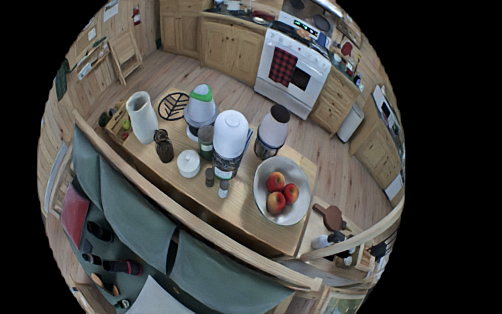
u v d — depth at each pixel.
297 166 0.647
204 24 1.660
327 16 1.023
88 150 0.749
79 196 0.869
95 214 0.914
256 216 0.647
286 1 1.249
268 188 0.644
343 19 0.778
